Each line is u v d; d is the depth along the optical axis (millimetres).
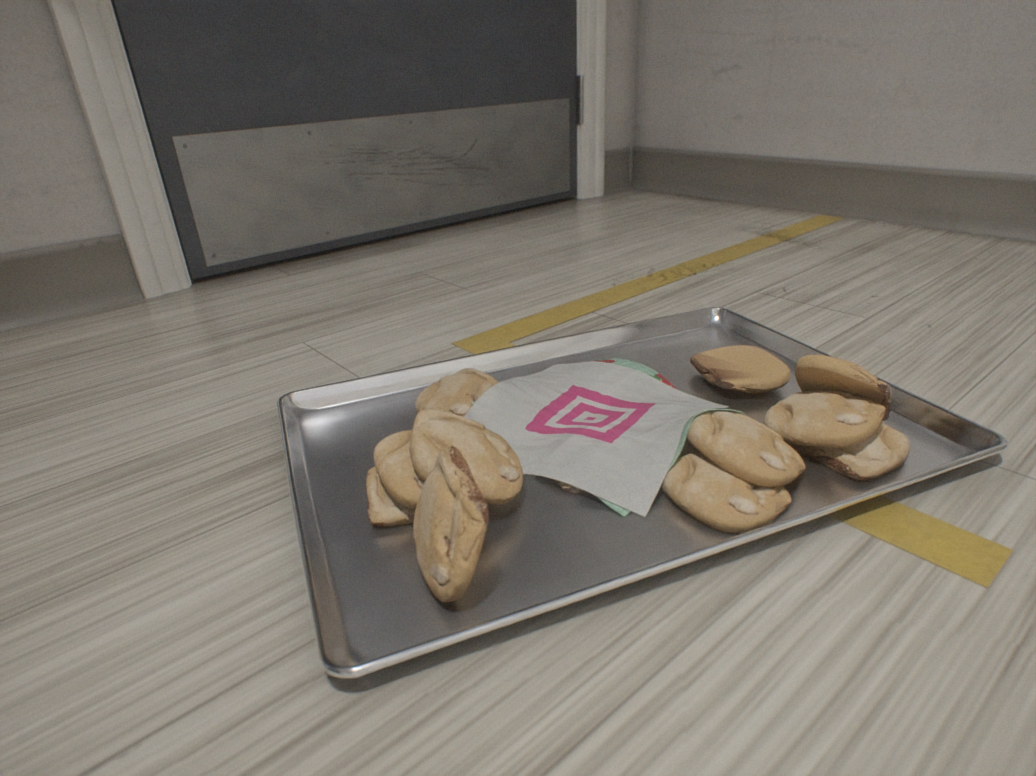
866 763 306
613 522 471
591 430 545
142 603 421
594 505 490
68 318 940
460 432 485
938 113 1131
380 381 670
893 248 1073
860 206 1272
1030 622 375
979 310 811
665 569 402
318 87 1092
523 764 313
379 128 1184
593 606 401
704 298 896
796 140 1330
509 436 568
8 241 890
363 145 1175
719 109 1434
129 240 969
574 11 1387
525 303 910
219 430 622
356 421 624
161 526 492
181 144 987
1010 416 580
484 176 1370
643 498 483
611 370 647
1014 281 901
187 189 1012
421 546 418
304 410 643
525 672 360
